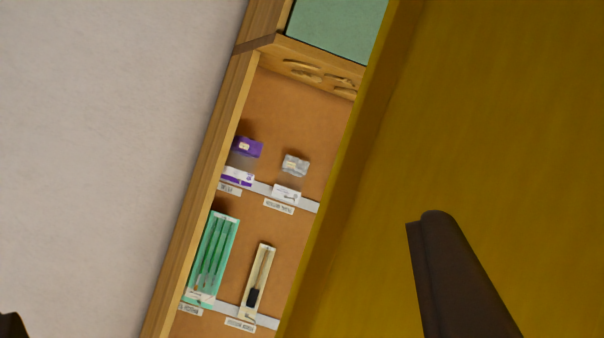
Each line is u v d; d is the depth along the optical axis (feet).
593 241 2.179
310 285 4.057
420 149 3.506
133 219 13.185
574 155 2.399
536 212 2.487
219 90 13.416
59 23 12.993
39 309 12.942
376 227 3.680
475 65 3.265
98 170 13.094
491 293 0.287
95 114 13.086
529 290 2.382
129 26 13.175
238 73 12.930
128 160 13.172
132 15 13.183
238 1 13.468
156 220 13.246
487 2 3.363
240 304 13.446
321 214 4.102
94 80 13.083
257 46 12.598
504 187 2.721
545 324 2.255
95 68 13.086
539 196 2.501
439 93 3.517
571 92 2.529
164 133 13.267
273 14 12.439
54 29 12.981
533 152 2.622
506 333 0.275
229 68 13.327
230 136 12.634
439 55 3.665
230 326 13.419
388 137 3.927
